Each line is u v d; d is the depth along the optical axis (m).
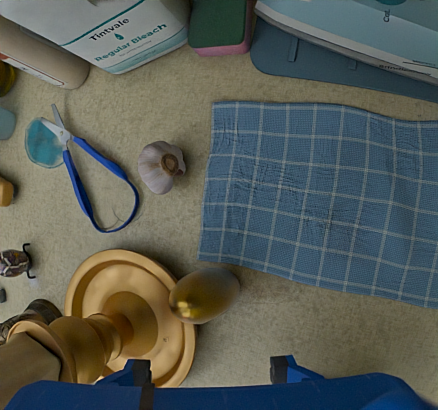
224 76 0.371
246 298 0.362
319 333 0.334
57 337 0.251
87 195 0.439
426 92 0.292
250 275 0.360
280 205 0.347
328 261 0.331
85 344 0.282
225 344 0.370
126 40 0.343
